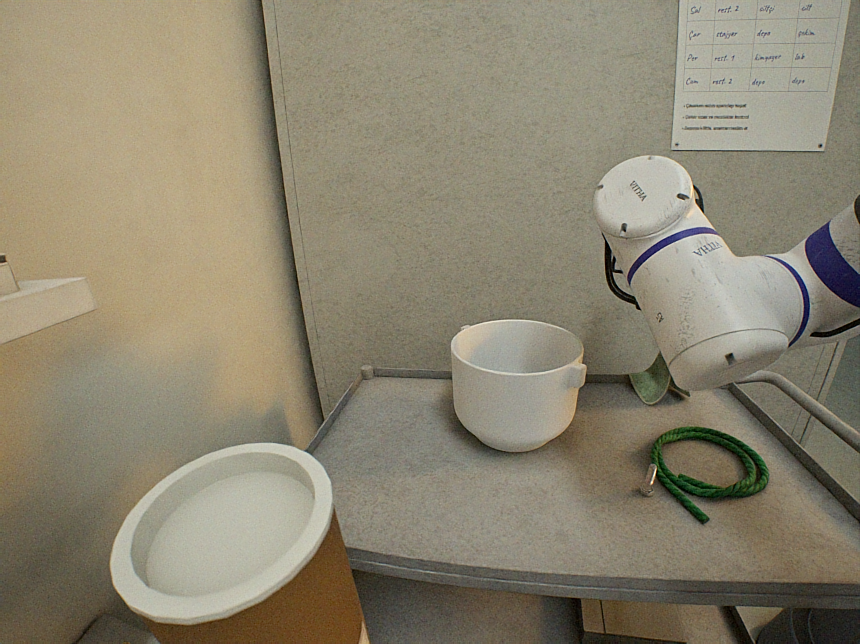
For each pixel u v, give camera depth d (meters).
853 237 0.242
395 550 0.405
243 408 0.739
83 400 0.415
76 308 0.179
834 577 0.300
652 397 0.629
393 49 0.671
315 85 0.725
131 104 0.464
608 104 0.628
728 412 0.574
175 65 0.530
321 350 0.952
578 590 0.343
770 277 0.281
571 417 0.530
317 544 0.103
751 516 0.383
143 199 0.498
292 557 0.097
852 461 1.386
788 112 0.557
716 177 0.626
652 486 0.452
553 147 0.677
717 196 0.637
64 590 0.372
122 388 0.471
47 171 0.366
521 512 0.442
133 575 0.090
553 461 0.523
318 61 0.706
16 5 0.315
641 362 0.786
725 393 0.627
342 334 0.921
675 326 0.298
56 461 0.379
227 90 0.654
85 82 0.397
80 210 0.408
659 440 0.506
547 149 0.681
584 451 0.535
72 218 0.399
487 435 0.522
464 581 0.370
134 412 0.489
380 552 0.383
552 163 0.688
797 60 0.526
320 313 0.914
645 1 0.553
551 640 0.565
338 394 0.990
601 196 0.366
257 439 0.782
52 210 0.375
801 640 0.697
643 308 0.344
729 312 0.266
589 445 0.546
